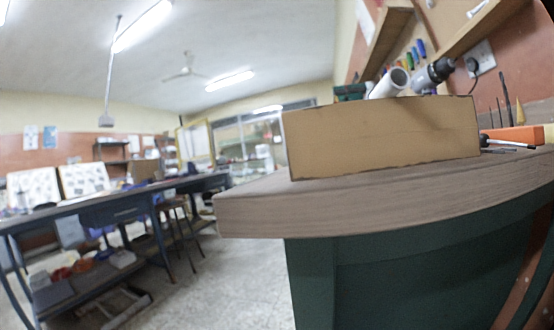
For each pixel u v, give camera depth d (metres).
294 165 0.167
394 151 0.139
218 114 5.749
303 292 0.170
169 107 4.815
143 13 1.349
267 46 2.816
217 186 2.032
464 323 0.135
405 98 0.130
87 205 0.701
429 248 0.130
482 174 0.081
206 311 0.909
